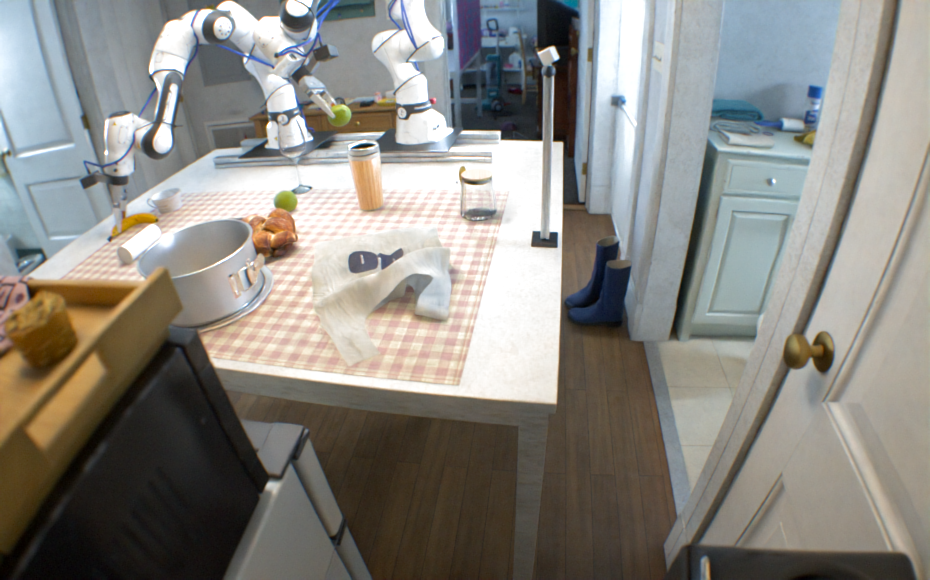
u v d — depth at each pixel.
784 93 1.812
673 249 1.866
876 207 0.531
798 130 1.803
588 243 2.895
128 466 0.355
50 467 0.276
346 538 0.841
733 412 0.957
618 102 2.760
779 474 0.759
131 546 0.346
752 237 1.776
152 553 0.371
